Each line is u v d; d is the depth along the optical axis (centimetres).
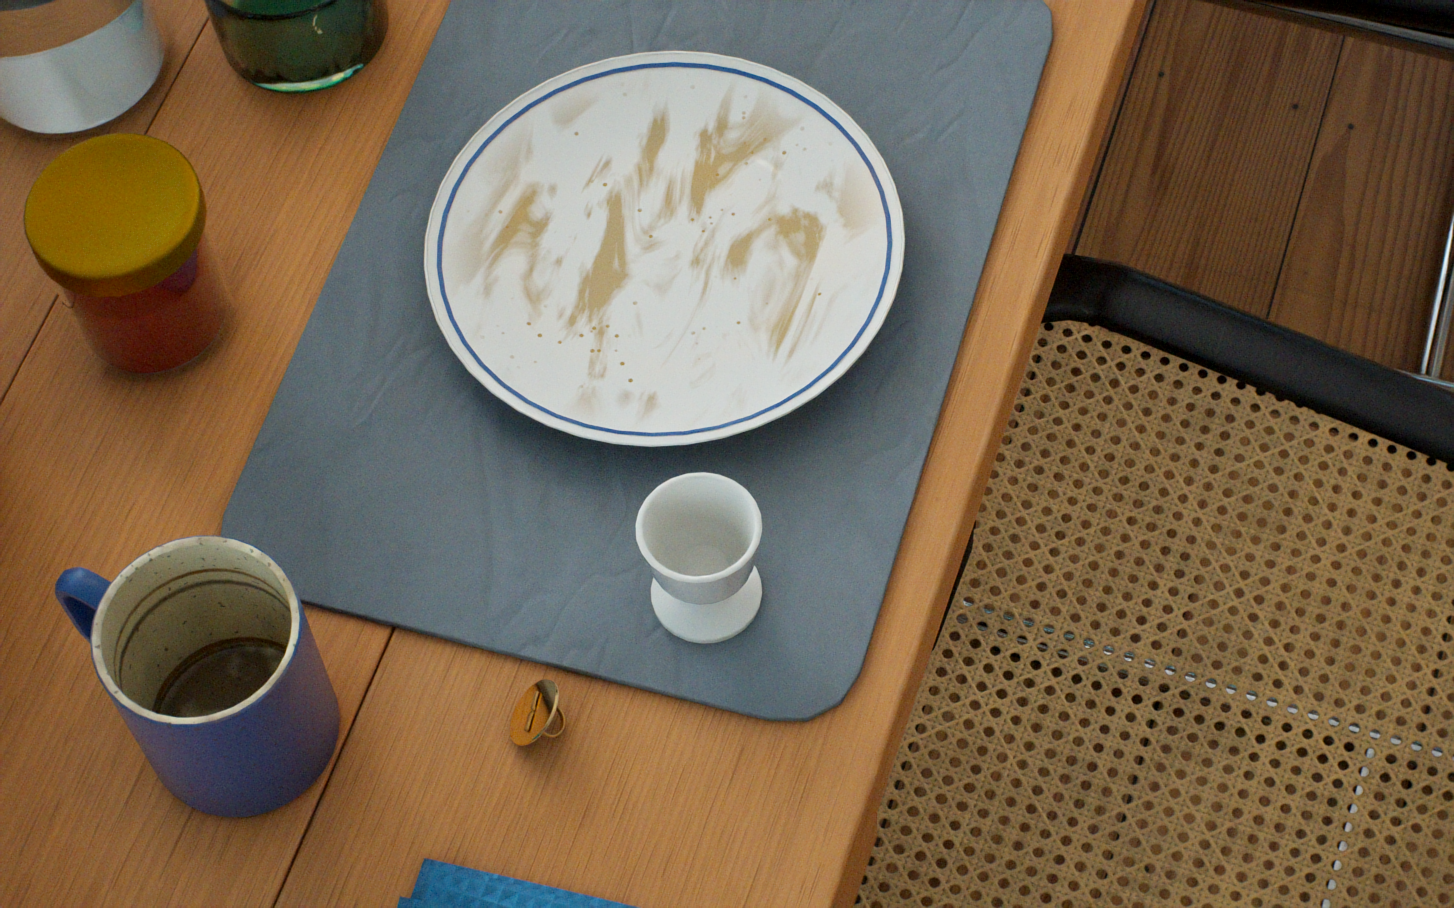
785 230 121.7
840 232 121.1
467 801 110.0
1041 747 142.4
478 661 113.1
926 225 122.6
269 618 110.2
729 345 118.8
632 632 113.0
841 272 120.0
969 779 141.5
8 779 111.2
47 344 121.9
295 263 123.5
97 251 113.4
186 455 118.7
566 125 124.5
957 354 119.4
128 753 111.6
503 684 112.5
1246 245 211.7
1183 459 150.6
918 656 113.1
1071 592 146.8
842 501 115.7
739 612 112.7
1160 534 148.5
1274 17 170.5
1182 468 150.3
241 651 113.0
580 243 121.8
